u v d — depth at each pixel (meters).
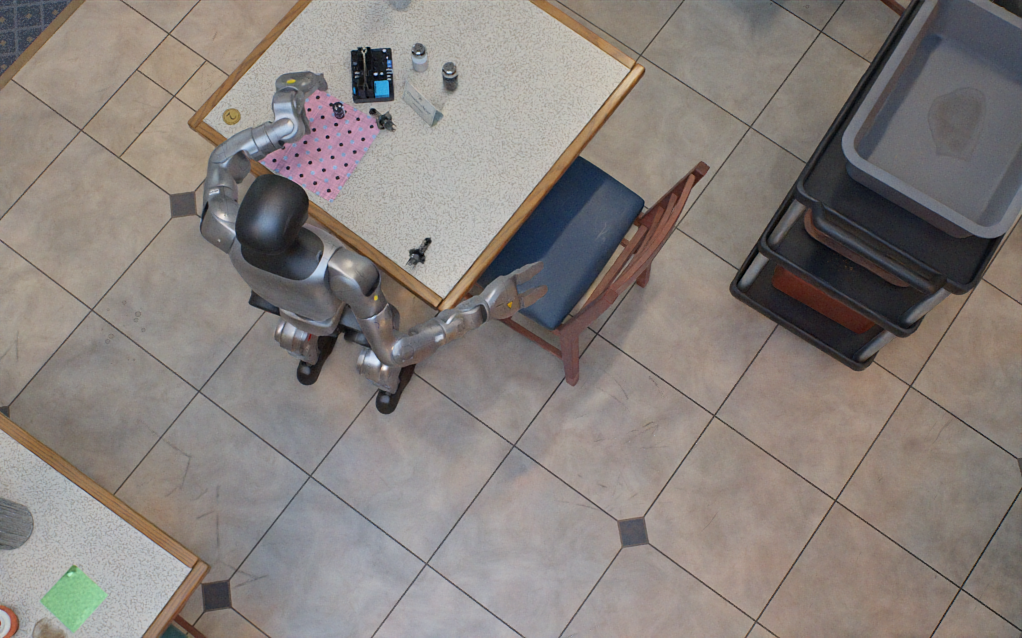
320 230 2.257
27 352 3.311
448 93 2.720
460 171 2.667
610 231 2.915
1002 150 2.564
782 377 3.315
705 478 3.235
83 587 2.408
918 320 2.807
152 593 2.407
